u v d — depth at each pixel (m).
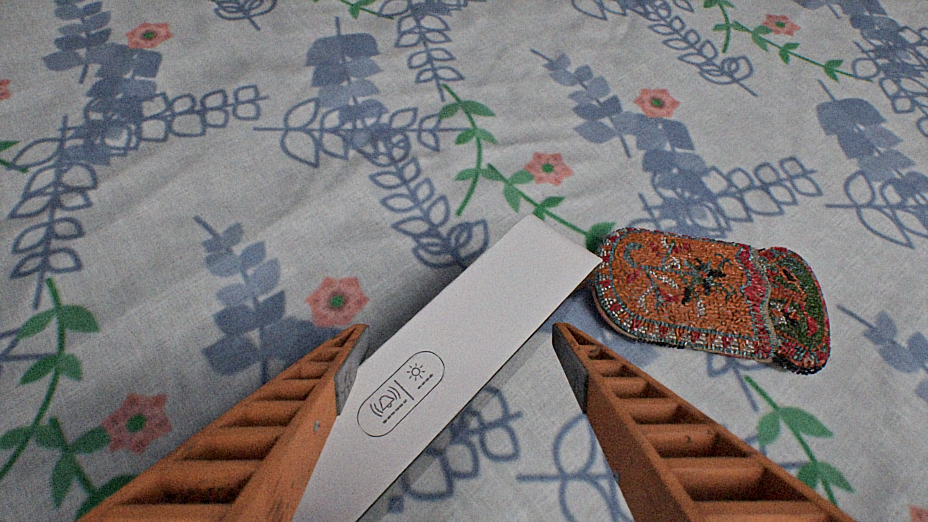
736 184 0.290
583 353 0.142
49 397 0.211
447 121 0.302
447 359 0.155
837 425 0.223
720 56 0.346
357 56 0.326
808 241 0.273
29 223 0.252
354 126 0.296
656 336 0.226
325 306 0.238
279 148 0.285
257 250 0.251
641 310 0.225
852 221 0.281
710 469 0.086
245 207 0.264
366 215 0.265
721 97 0.326
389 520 0.195
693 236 0.270
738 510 0.075
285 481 0.093
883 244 0.274
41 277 0.238
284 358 0.225
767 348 0.222
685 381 0.230
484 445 0.211
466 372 0.153
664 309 0.225
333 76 0.316
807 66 0.346
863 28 0.371
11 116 0.285
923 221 0.284
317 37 0.333
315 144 0.287
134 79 0.305
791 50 0.354
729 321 0.224
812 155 0.305
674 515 0.077
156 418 0.209
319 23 0.340
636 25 0.358
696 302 0.228
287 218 0.262
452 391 0.150
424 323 0.161
